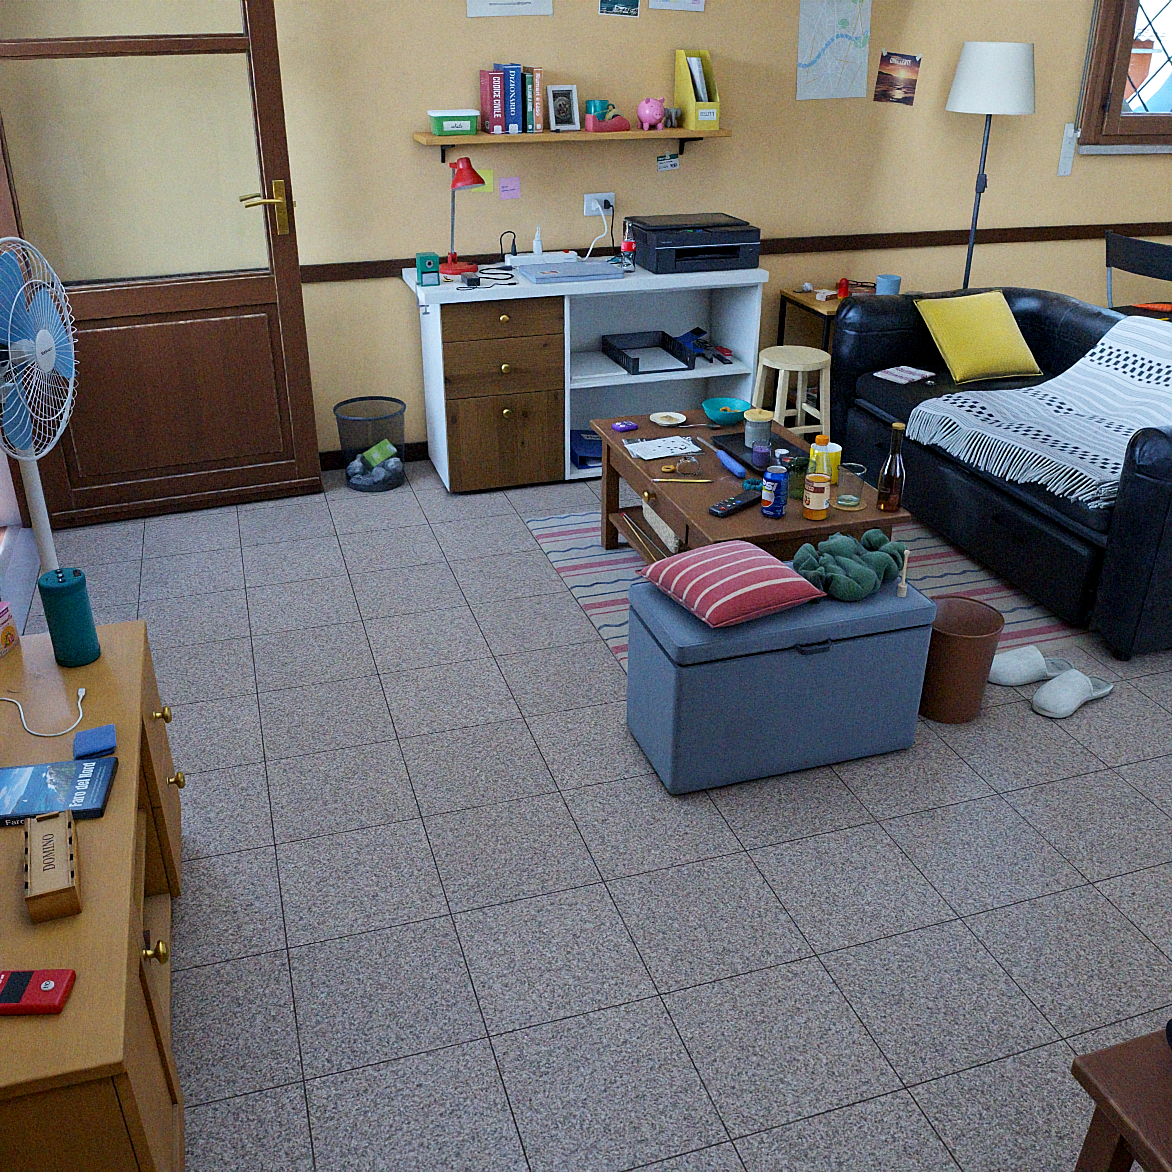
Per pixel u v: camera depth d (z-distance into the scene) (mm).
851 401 4126
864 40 4209
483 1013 1954
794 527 2772
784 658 2412
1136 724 2757
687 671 2348
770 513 2810
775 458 3193
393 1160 1694
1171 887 2232
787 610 2445
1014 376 3986
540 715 2795
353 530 3795
